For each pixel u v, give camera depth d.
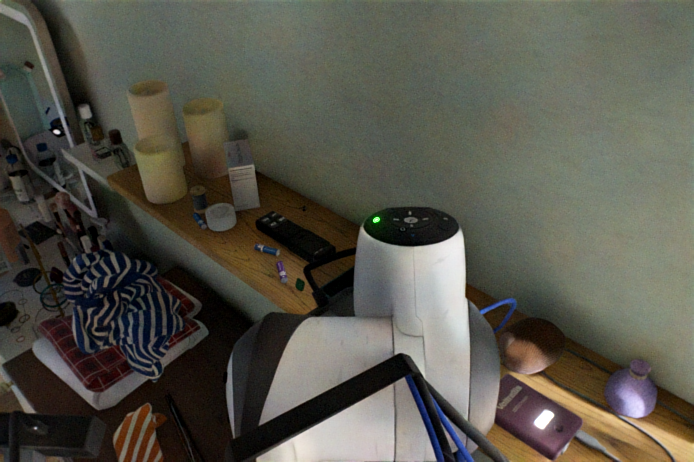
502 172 0.762
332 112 0.944
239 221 1.049
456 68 0.740
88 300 1.279
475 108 0.747
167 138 1.095
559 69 0.646
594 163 0.667
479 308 0.856
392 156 0.893
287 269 0.942
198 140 1.119
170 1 1.131
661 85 0.580
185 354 1.411
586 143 0.663
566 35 0.624
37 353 1.403
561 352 0.745
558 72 0.648
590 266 0.733
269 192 1.118
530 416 0.691
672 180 0.614
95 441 0.529
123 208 1.852
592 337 0.780
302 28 0.905
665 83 0.577
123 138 1.598
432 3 0.722
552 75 0.655
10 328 1.665
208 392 1.321
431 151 0.833
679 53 0.556
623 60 0.595
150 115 1.111
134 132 1.528
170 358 1.392
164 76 1.281
